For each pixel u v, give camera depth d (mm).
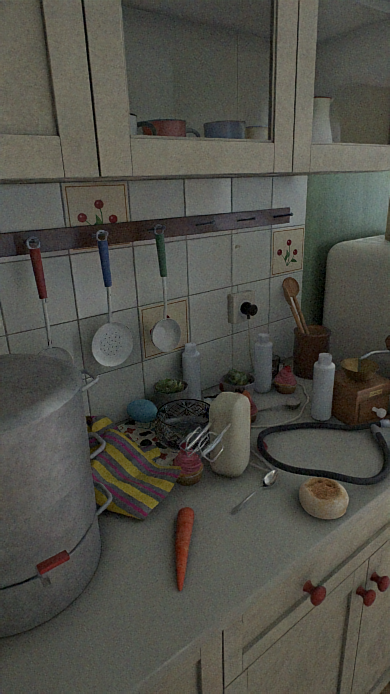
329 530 744
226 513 790
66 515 585
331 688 978
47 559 554
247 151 748
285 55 745
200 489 854
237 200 1154
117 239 961
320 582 801
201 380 1242
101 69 567
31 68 525
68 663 550
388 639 1141
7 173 531
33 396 539
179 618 602
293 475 885
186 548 696
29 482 527
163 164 656
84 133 574
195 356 1130
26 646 573
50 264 895
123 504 784
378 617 1050
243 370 1341
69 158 570
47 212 865
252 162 761
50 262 894
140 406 1069
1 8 491
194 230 1081
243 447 856
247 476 887
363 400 1023
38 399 536
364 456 937
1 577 547
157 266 1054
